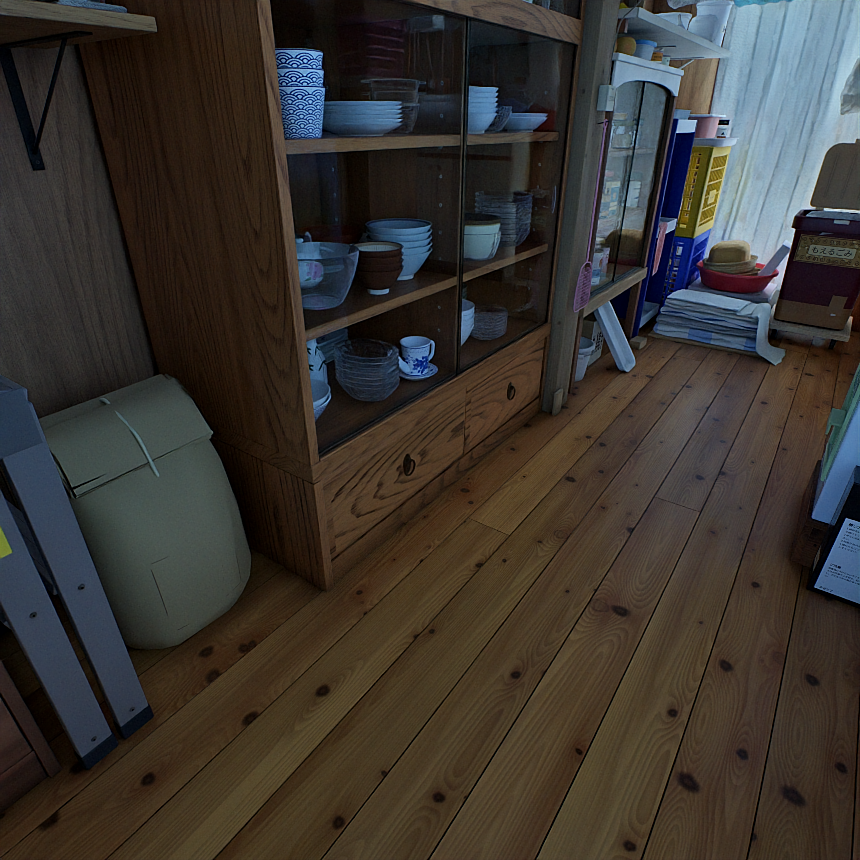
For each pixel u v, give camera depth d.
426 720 0.843
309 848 0.692
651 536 1.219
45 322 0.946
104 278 1.003
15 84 0.818
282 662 0.932
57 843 0.694
